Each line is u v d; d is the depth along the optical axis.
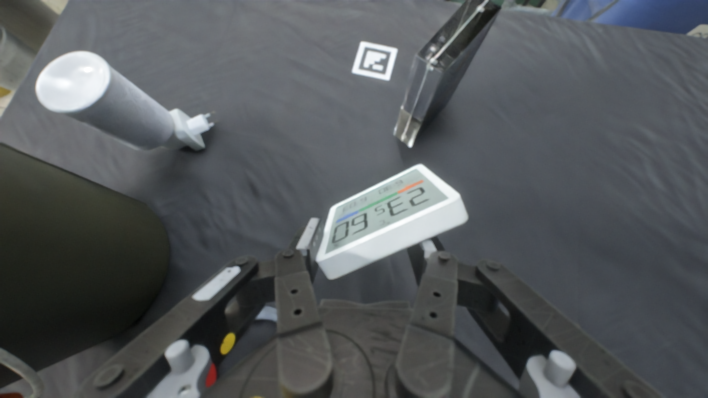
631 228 0.363
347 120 0.406
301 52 0.436
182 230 0.367
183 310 0.077
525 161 0.387
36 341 0.210
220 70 0.429
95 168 0.390
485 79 0.421
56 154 0.396
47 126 0.407
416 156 0.391
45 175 0.227
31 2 1.047
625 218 0.366
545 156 0.389
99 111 0.261
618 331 0.332
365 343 0.067
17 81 1.159
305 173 0.386
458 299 0.102
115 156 0.394
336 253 0.121
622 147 0.391
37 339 0.210
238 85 0.422
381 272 0.351
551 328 0.070
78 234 0.230
